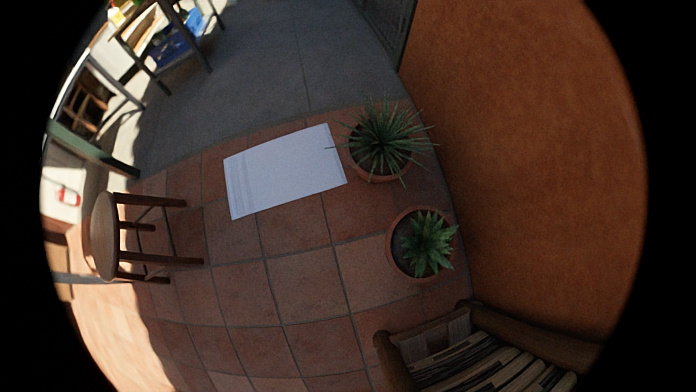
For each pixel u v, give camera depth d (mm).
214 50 1061
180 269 709
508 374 226
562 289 228
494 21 267
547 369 140
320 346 643
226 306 676
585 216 183
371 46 1002
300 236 752
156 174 826
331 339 652
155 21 1121
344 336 655
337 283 709
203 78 984
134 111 979
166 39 615
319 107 889
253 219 768
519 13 185
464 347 447
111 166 573
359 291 701
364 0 931
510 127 374
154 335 588
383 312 678
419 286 702
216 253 732
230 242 745
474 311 536
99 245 287
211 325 649
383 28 1058
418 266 522
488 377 269
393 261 551
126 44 404
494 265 526
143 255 415
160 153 857
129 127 938
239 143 852
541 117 266
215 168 825
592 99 116
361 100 897
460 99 541
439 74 598
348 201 784
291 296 697
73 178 720
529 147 328
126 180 824
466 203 662
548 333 205
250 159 829
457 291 686
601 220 137
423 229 536
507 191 438
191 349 598
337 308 685
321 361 624
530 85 264
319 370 612
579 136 176
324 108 889
